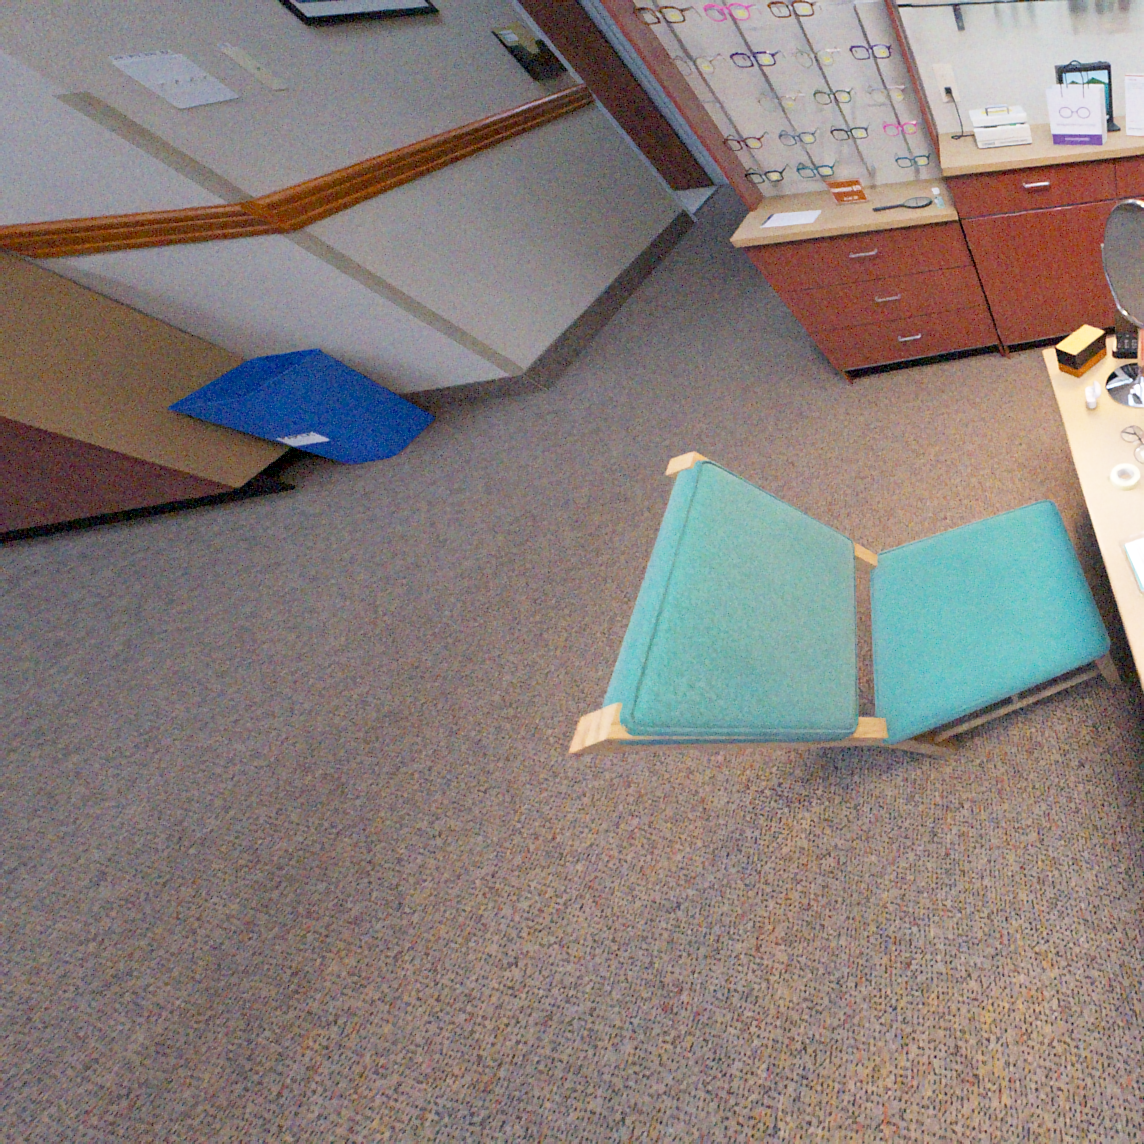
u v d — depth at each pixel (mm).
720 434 1937
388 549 1583
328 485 1790
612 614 1405
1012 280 1907
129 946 941
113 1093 817
